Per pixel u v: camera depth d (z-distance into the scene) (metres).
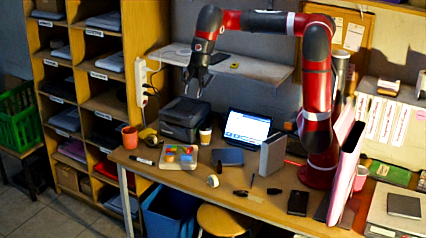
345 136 1.521
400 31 1.737
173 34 2.339
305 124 1.560
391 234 1.545
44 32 2.481
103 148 2.431
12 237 2.522
